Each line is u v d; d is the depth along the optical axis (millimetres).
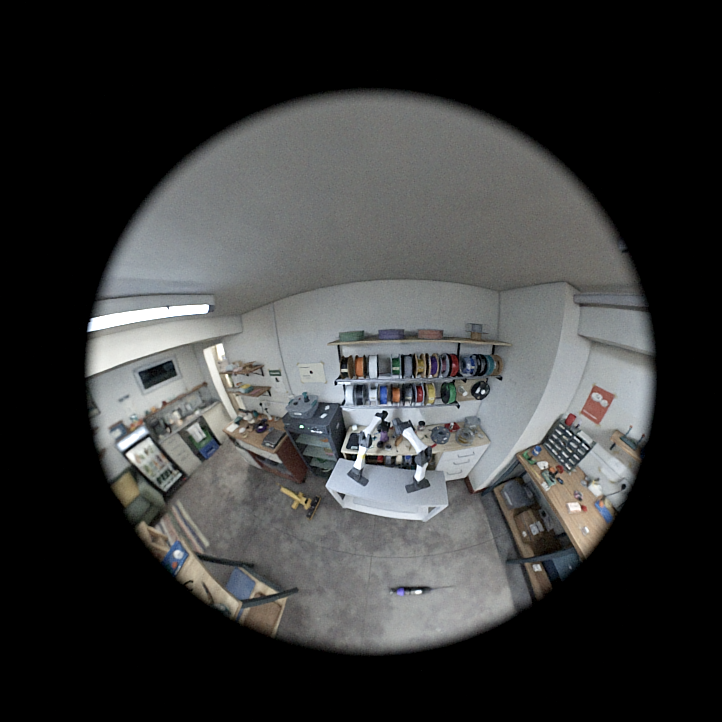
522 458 596
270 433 1187
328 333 1114
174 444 659
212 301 425
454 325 974
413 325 1021
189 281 204
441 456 1057
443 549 527
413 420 1370
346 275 774
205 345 1325
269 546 483
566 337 308
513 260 306
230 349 1297
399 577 355
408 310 981
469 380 1115
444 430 1154
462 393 1082
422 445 695
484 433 1054
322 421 1068
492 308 857
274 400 1498
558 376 402
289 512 930
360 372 996
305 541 653
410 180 115
